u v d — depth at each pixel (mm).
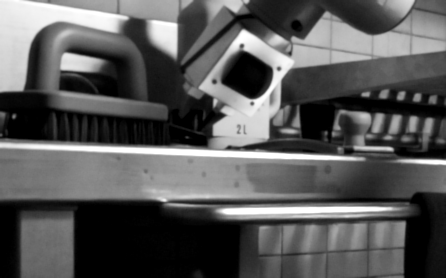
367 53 1597
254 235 1371
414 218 722
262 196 675
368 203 761
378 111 1624
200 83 993
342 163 731
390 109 1645
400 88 1539
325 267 1555
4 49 1127
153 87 1277
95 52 726
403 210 710
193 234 1363
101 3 1238
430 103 1666
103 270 1262
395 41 1644
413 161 791
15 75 1139
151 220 1311
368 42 1597
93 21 1208
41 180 555
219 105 1056
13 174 543
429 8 1703
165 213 606
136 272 1299
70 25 700
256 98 1021
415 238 754
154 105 758
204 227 1376
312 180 708
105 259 1264
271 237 1468
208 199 642
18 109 669
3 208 568
